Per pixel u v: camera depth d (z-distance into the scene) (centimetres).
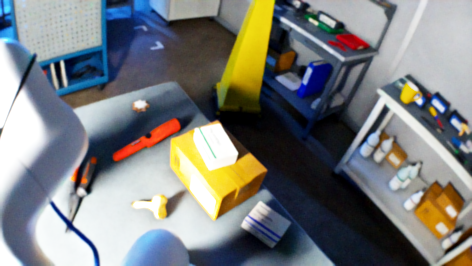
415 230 143.0
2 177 14.3
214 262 55.1
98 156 68.4
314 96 223.8
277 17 189.0
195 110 90.9
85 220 54.0
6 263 12.4
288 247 61.2
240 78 185.3
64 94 174.5
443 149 111.9
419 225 146.6
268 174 178.5
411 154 189.9
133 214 59.1
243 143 194.7
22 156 16.4
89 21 155.2
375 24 184.8
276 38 278.0
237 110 199.4
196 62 261.8
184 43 286.9
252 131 205.8
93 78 192.8
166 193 65.7
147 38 281.5
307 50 250.8
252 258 57.5
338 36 177.3
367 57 185.6
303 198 169.1
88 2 145.2
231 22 328.4
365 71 200.4
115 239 53.1
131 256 27.6
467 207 143.5
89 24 156.7
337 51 160.8
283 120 223.4
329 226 156.1
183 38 295.6
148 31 294.8
